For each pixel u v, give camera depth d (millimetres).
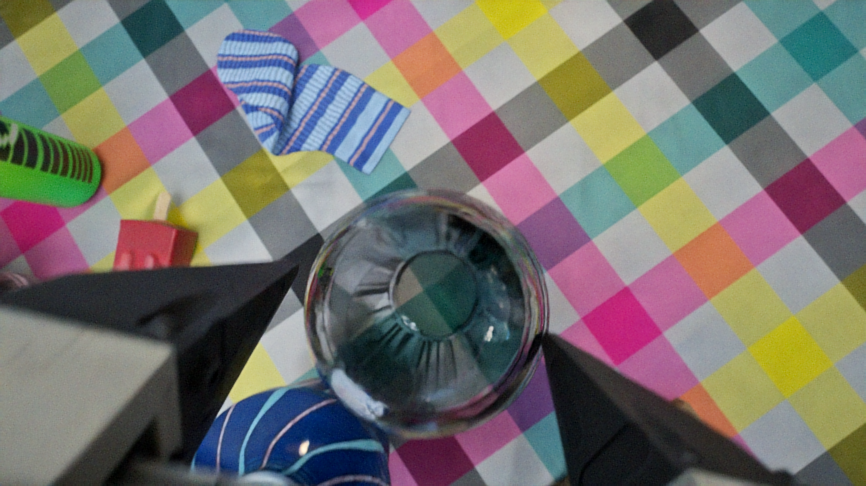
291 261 116
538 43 288
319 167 287
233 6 304
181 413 62
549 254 272
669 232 270
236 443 172
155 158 295
